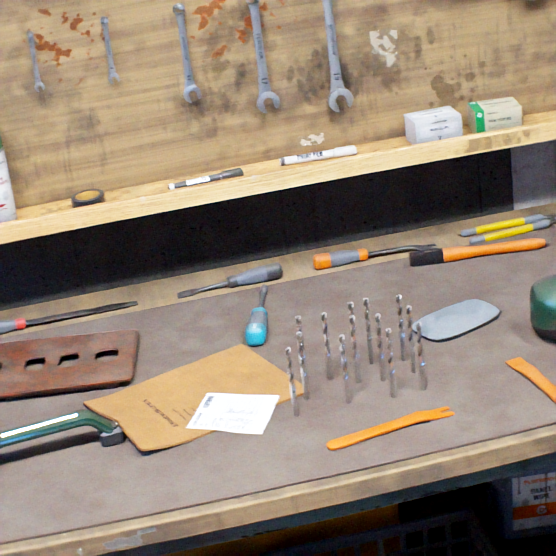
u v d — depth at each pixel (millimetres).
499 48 2443
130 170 2386
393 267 2453
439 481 1912
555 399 1950
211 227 2527
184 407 2069
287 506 1842
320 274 2477
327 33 2322
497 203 2637
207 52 2331
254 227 2546
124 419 2017
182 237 2523
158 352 2256
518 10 2421
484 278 2366
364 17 2366
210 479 1883
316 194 2547
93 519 1821
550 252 2431
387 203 2586
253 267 2540
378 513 2462
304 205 2550
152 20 2287
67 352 2250
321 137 2439
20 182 2350
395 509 2464
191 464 1925
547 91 2498
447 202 2612
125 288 2522
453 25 2407
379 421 1972
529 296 2133
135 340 2262
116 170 2380
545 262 2396
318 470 1872
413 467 1862
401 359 2130
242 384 2112
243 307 2375
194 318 2358
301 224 2565
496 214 2635
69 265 2496
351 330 2044
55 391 2156
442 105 2464
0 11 2222
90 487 1897
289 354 1968
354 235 2597
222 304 2396
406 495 1909
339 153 2399
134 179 2394
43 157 2341
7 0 2217
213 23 2312
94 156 2361
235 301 2401
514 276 2359
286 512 1846
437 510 2745
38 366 2259
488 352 2121
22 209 2361
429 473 1871
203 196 2311
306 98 2403
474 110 2407
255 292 2426
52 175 2358
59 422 1956
